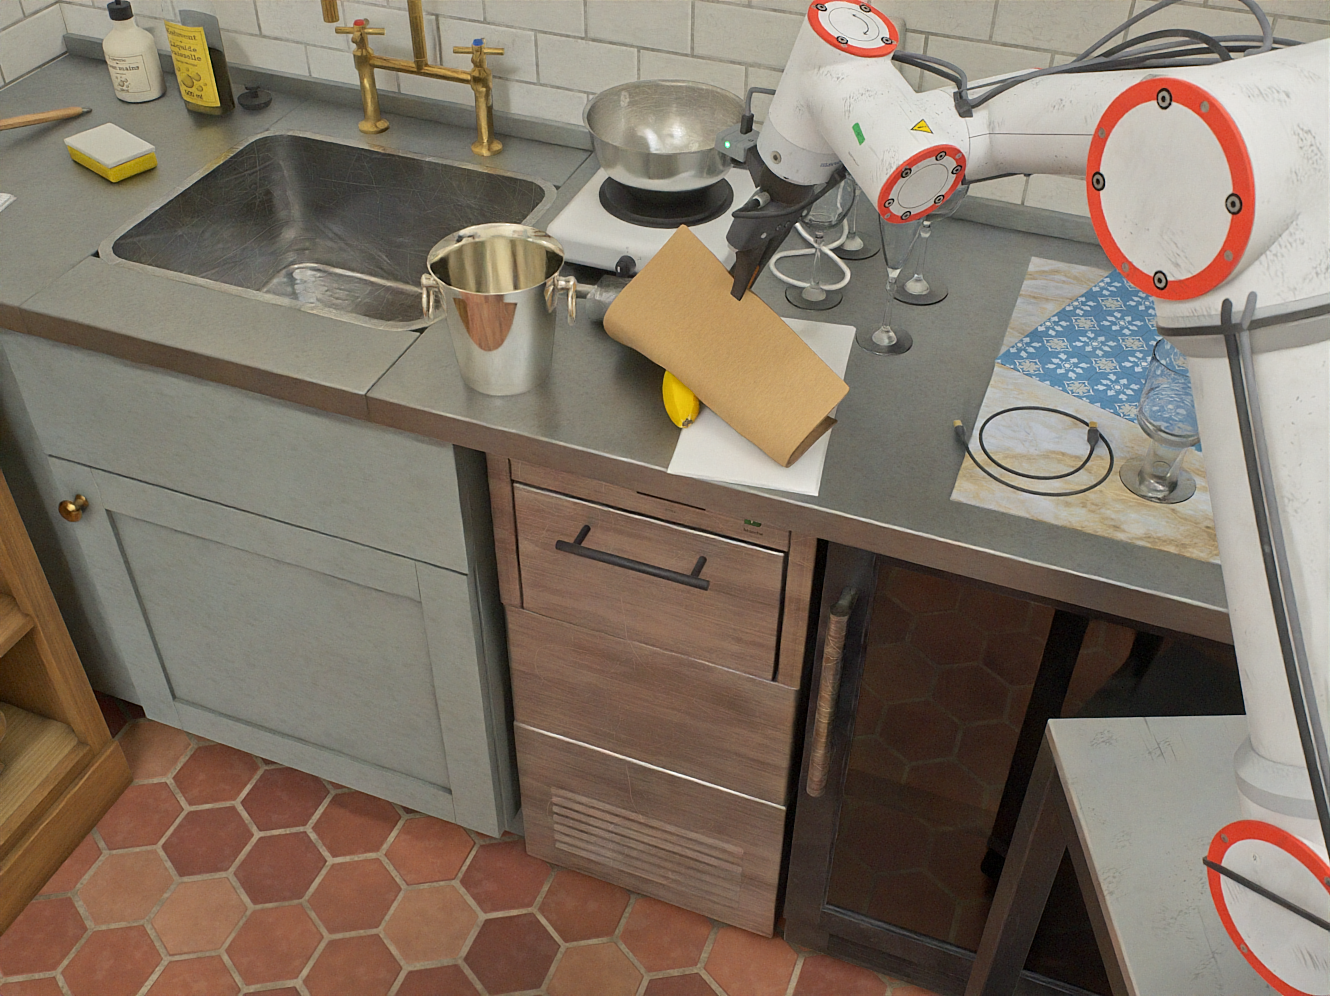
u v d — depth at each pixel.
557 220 1.573
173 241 1.745
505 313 1.322
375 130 1.872
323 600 1.727
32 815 1.928
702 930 1.930
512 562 1.591
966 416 1.386
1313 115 0.661
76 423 1.672
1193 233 0.685
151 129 1.881
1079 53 1.541
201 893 1.969
